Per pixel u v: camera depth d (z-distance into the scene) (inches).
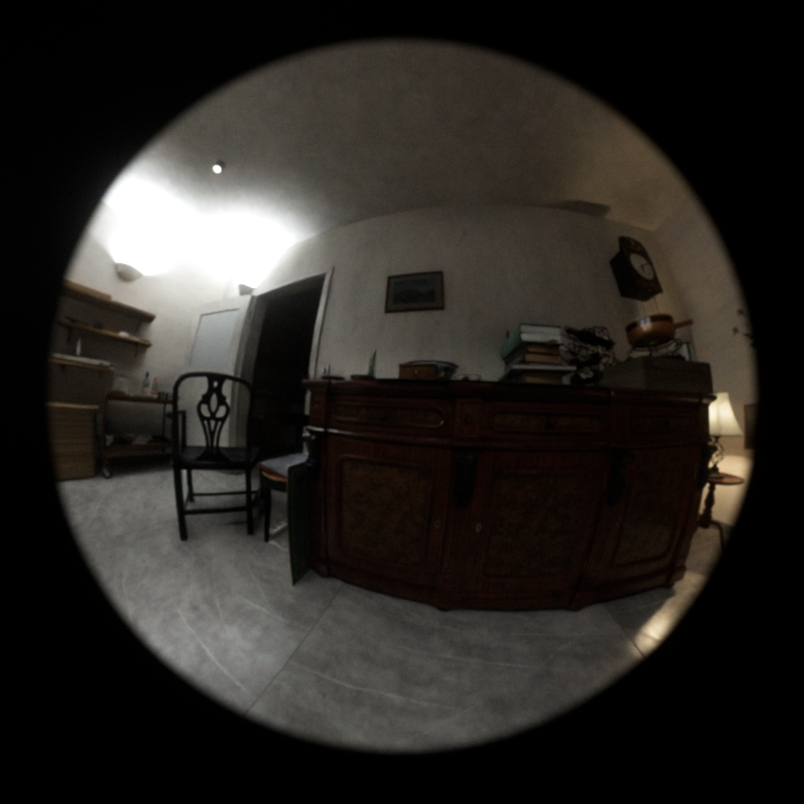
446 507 22.45
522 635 13.64
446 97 16.91
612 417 17.38
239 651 8.78
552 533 18.51
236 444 61.05
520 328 22.22
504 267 42.47
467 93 15.28
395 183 41.82
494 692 7.25
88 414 20.11
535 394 20.54
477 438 21.85
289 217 51.28
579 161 22.15
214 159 22.31
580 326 36.27
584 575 15.27
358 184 41.86
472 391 21.99
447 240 47.29
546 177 30.55
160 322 49.08
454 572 20.45
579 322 36.39
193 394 60.09
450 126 23.70
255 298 65.89
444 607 19.35
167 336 53.28
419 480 23.89
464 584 20.28
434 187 42.40
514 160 28.91
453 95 16.24
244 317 63.19
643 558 12.98
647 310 30.21
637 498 15.31
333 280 55.63
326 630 15.38
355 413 27.02
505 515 20.59
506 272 42.24
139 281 36.15
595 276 35.40
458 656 12.47
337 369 51.22
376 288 51.04
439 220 48.73
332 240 58.79
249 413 36.07
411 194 45.61
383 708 6.55
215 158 22.18
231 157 23.96
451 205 48.34
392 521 24.13
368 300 51.21
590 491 17.46
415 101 18.46
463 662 11.57
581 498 18.09
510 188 37.74
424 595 20.81
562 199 35.25
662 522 12.98
